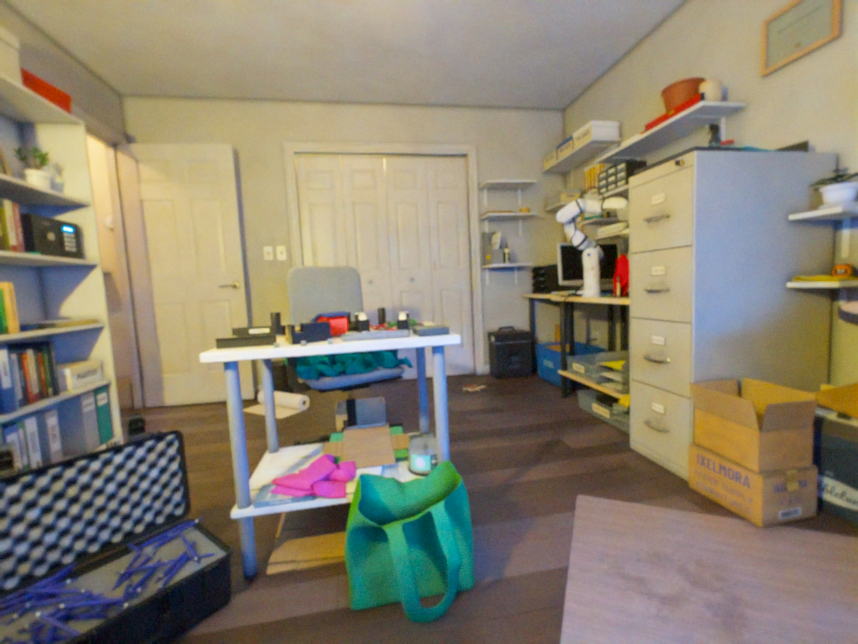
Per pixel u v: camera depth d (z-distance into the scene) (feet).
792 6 5.705
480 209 11.868
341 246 11.325
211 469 6.441
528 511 4.834
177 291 10.106
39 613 2.847
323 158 11.055
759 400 4.966
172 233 9.992
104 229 10.862
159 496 4.026
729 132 6.849
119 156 9.675
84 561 3.523
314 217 11.139
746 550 3.966
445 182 11.721
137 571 3.480
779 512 4.330
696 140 7.514
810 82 5.603
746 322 5.239
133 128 10.089
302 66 9.096
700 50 7.308
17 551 3.204
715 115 6.827
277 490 4.047
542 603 3.442
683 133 7.623
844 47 5.196
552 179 12.201
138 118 10.092
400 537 3.157
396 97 10.788
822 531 4.207
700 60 7.321
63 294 7.092
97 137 9.153
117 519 3.729
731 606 3.308
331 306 7.242
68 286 7.096
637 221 6.000
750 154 5.052
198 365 10.320
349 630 3.264
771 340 5.334
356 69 9.326
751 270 5.190
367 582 3.441
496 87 10.504
